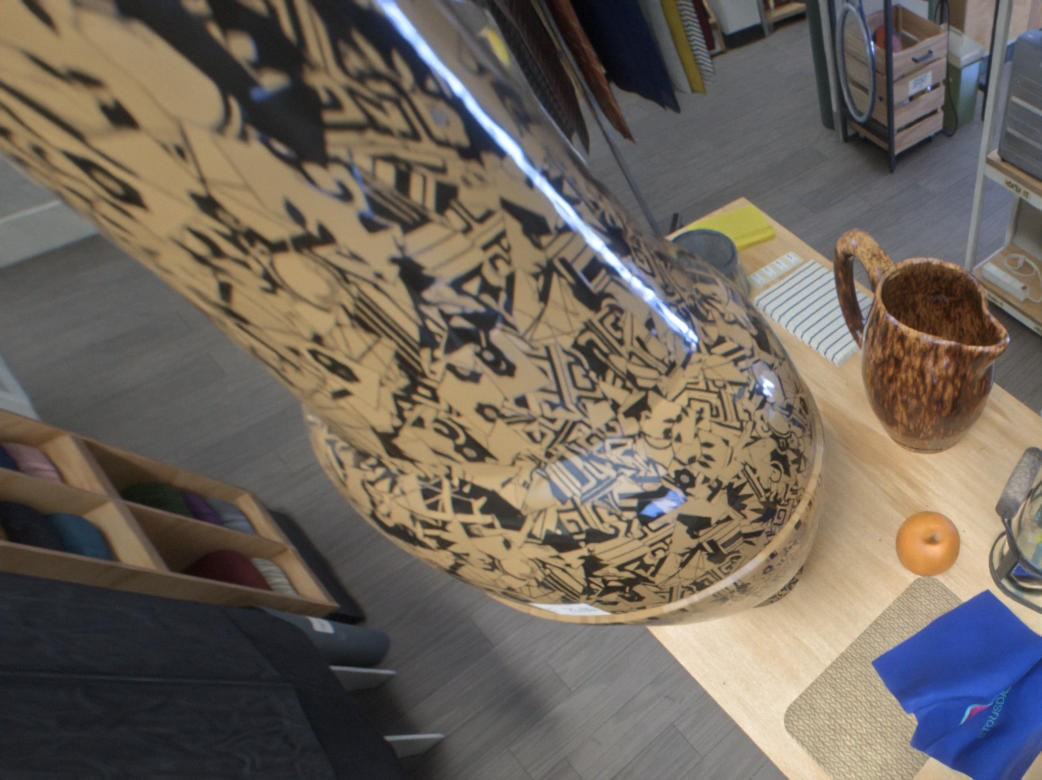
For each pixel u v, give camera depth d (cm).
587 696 126.1
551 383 11.8
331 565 133.5
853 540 39.9
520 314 10.7
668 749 123.0
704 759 122.8
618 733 123.4
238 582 109.7
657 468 14.2
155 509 102.3
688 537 16.0
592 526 14.0
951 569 39.7
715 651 35.6
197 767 51.7
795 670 35.6
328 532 136.9
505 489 12.9
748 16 242.5
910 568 35.7
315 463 144.4
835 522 40.4
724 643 35.9
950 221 211.1
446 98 8.7
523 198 10.1
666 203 200.4
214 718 56.2
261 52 6.9
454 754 118.7
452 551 13.8
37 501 89.6
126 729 49.4
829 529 40.1
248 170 7.5
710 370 15.1
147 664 55.4
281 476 142.0
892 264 32.7
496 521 13.2
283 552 123.1
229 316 9.2
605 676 128.4
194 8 6.4
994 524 41.6
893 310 37.3
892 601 38.2
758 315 18.3
